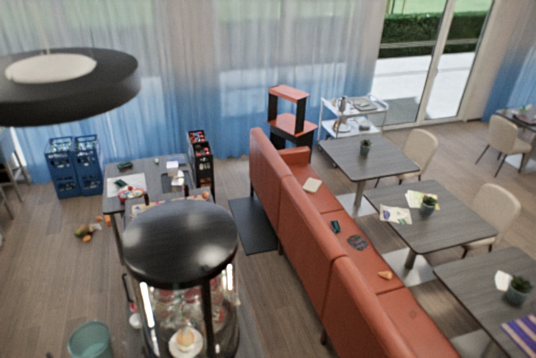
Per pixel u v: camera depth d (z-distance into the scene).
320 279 2.945
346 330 2.600
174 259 1.417
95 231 4.300
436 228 3.327
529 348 2.355
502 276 2.859
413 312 2.923
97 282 3.676
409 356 2.041
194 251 1.455
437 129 6.765
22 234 4.231
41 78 1.193
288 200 3.433
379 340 2.183
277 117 5.285
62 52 1.491
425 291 3.656
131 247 1.466
